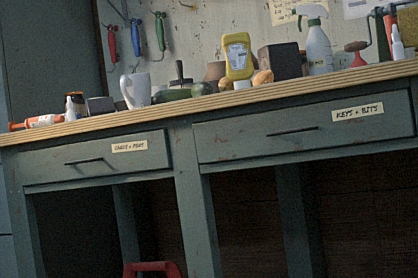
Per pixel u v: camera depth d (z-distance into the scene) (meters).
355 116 1.883
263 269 2.778
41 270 2.598
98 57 3.152
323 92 1.939
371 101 1.857
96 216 3.032
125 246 3.010
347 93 1.902
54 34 2.974
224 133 2.103
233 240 2.843
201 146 2.148
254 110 2.056
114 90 3.088
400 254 2.478
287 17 2.630
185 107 2.143
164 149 2.222
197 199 2.179
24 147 2.568
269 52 2.279
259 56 2.373
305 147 1.967
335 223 2.604
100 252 3.025
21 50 2.840
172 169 2.223
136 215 2.984
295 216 2.578
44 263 2.805
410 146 1.819
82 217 2.975
